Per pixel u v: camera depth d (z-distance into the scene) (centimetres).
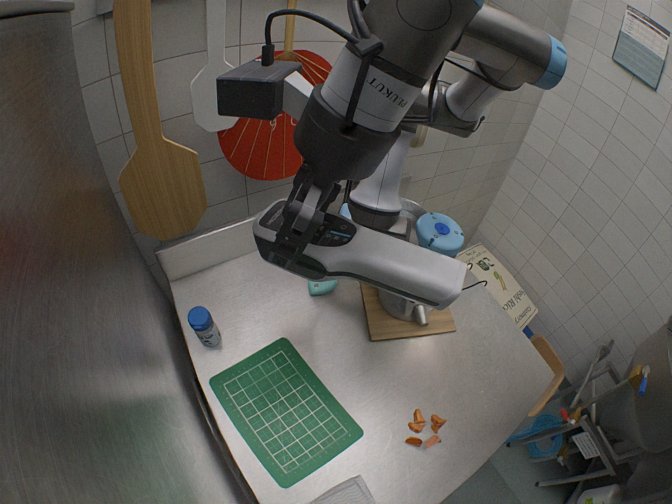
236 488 32.8
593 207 85.3
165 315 49.8
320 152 19.5
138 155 33.4
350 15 13.3
